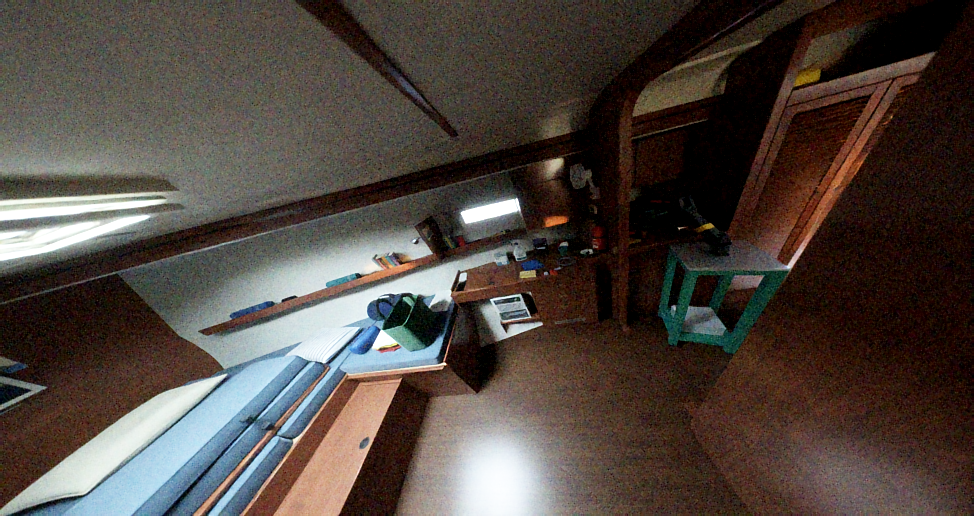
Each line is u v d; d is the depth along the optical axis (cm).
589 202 142.8
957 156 21.7
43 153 30.6
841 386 37.5
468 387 137.9
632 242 138.4
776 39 79.3
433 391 143.7
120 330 128.5
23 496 80.3
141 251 93.5
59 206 38.5
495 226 182.6
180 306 145.2
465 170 108.4
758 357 51.4
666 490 85.3
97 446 91.7
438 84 45.4
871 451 36.5
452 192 170.8
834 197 108.9
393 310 127.6
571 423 114.6
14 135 26.2
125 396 123.4
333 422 114.5
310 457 100.4
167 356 140.9
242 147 46.5
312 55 28.1
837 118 87.8
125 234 81.5
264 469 86.4
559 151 112.0
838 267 32.8
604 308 182.3
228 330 156.8
